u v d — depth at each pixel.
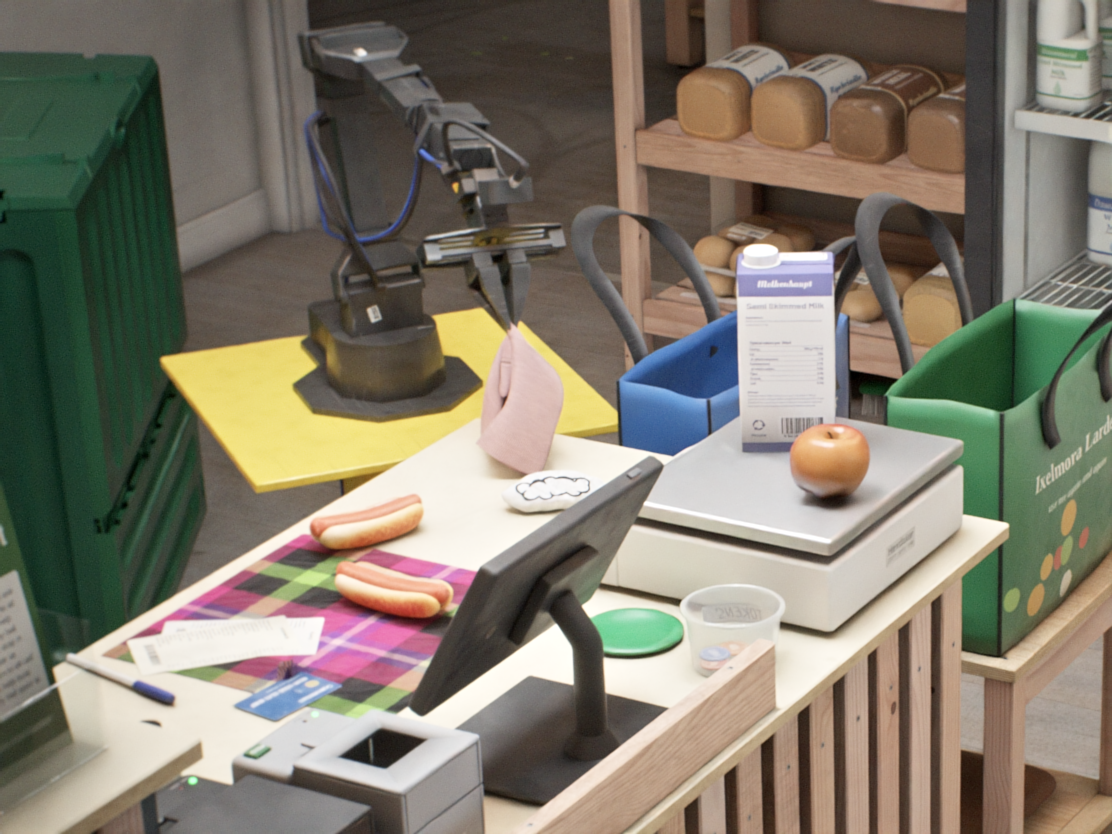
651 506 3.116
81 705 2.977
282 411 3.779
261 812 2.525
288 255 6.584
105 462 4.620
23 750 2.134
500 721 2.918
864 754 3.169
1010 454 3.377
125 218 4.842
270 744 2.662
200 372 3.894
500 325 3.412
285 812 2.525
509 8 8.280
